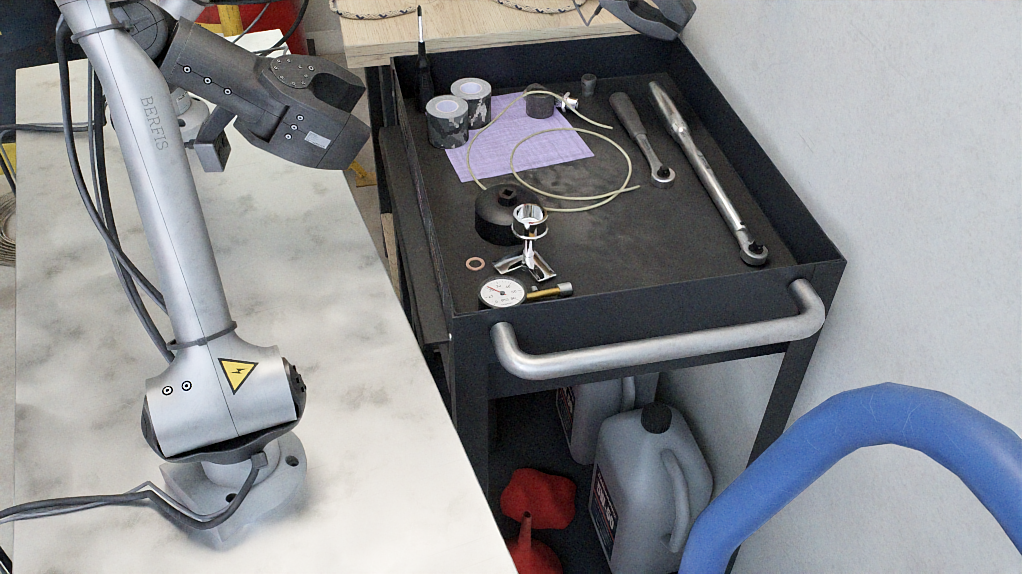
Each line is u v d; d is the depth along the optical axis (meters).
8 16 2.284
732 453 1.431
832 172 1.026
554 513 1.540
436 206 1.108
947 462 0.360
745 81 1.209
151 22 0.840
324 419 0.839
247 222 1.050
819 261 0.996
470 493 0.782
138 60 0.650
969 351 0.837
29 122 1.195
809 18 1.031
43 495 0.774
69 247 1.012
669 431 1.357
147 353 0.896
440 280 0.964
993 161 0.773
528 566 1.414
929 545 0.942
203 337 0.685
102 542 0.742
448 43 1.299
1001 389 0.802
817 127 1.045
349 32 1.295
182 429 0.685
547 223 1.087
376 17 1.322
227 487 0.753
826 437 0.426
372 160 2.598
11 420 1.884
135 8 0.833
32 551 0.735
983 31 0.764
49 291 0.959
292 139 0.923
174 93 1.155
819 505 1.167
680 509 1.299
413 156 1.100
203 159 0.999
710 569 0.534
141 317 0.809
